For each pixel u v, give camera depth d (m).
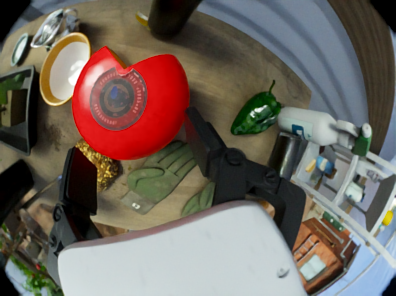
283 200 0.055
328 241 2.107
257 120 0.219
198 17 0.163
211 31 0.181
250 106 0.218
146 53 0.172
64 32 0.064
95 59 0.076
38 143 0.145
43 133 0.146
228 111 0.252
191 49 0.189
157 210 0.294
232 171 0.056
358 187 0.426
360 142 0.098
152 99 0.104
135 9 0.123
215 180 0.073
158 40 0.168
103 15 0.105
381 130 0.162
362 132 0.086
